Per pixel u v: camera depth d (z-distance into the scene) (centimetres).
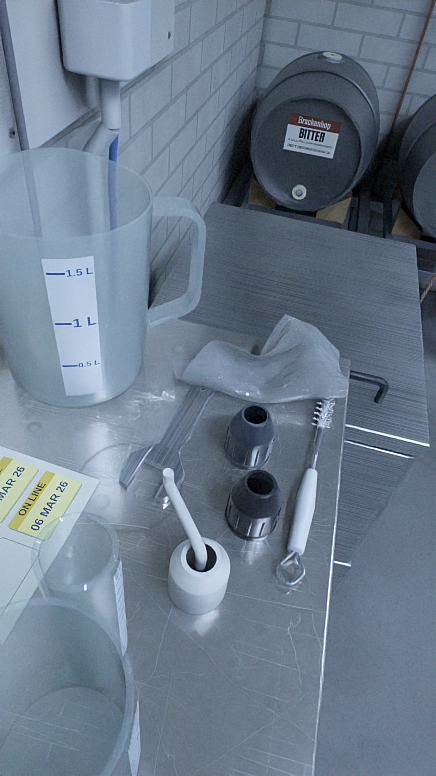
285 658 31.0
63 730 26.8
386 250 98.8
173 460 39.5
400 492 150.7
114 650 19.6
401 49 172.6
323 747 104.0
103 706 28.2
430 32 167.7
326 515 38.3
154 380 46.3
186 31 99.0
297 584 34.3
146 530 35.9
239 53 150.8
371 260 95.5
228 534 36.4
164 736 27.5
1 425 41.0
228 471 40.2
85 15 51.0
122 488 38.1
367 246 99.1
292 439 43.2
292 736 28.2
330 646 118.0
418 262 223.1
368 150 147.7
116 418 42.7
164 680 29.4
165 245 122.1
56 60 54.4
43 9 50.0
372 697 111.4
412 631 122.4
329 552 36.2
